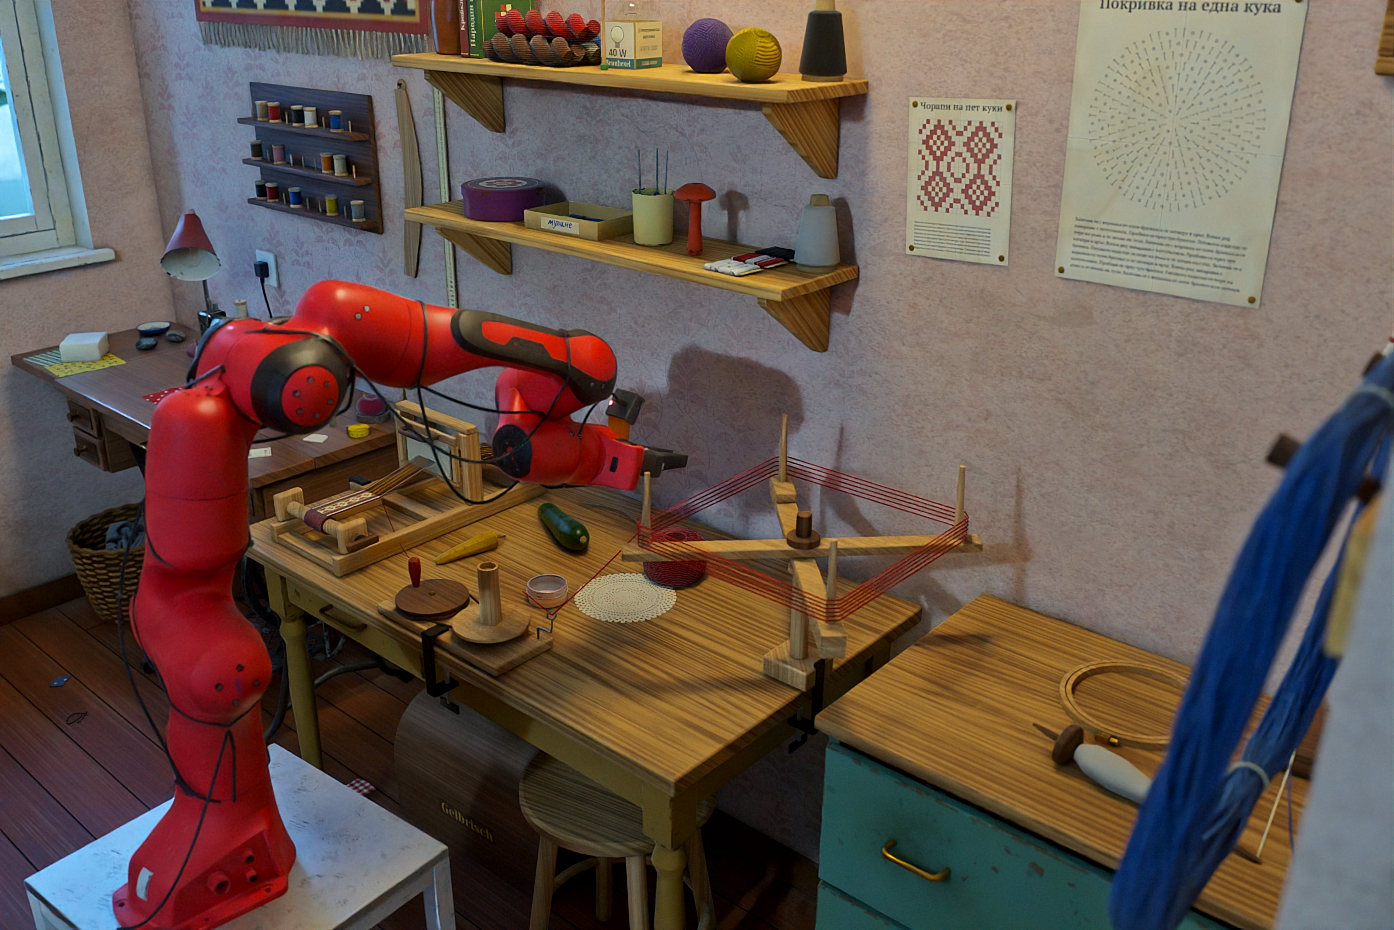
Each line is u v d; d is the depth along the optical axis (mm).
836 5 1813
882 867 1602
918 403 1924
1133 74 1557
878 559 2069
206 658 1328
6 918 2335
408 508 2296
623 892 2426
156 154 3327
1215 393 1609
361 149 2670
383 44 2540
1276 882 1311
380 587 2042
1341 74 1401
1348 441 668
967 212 1769
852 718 1596
